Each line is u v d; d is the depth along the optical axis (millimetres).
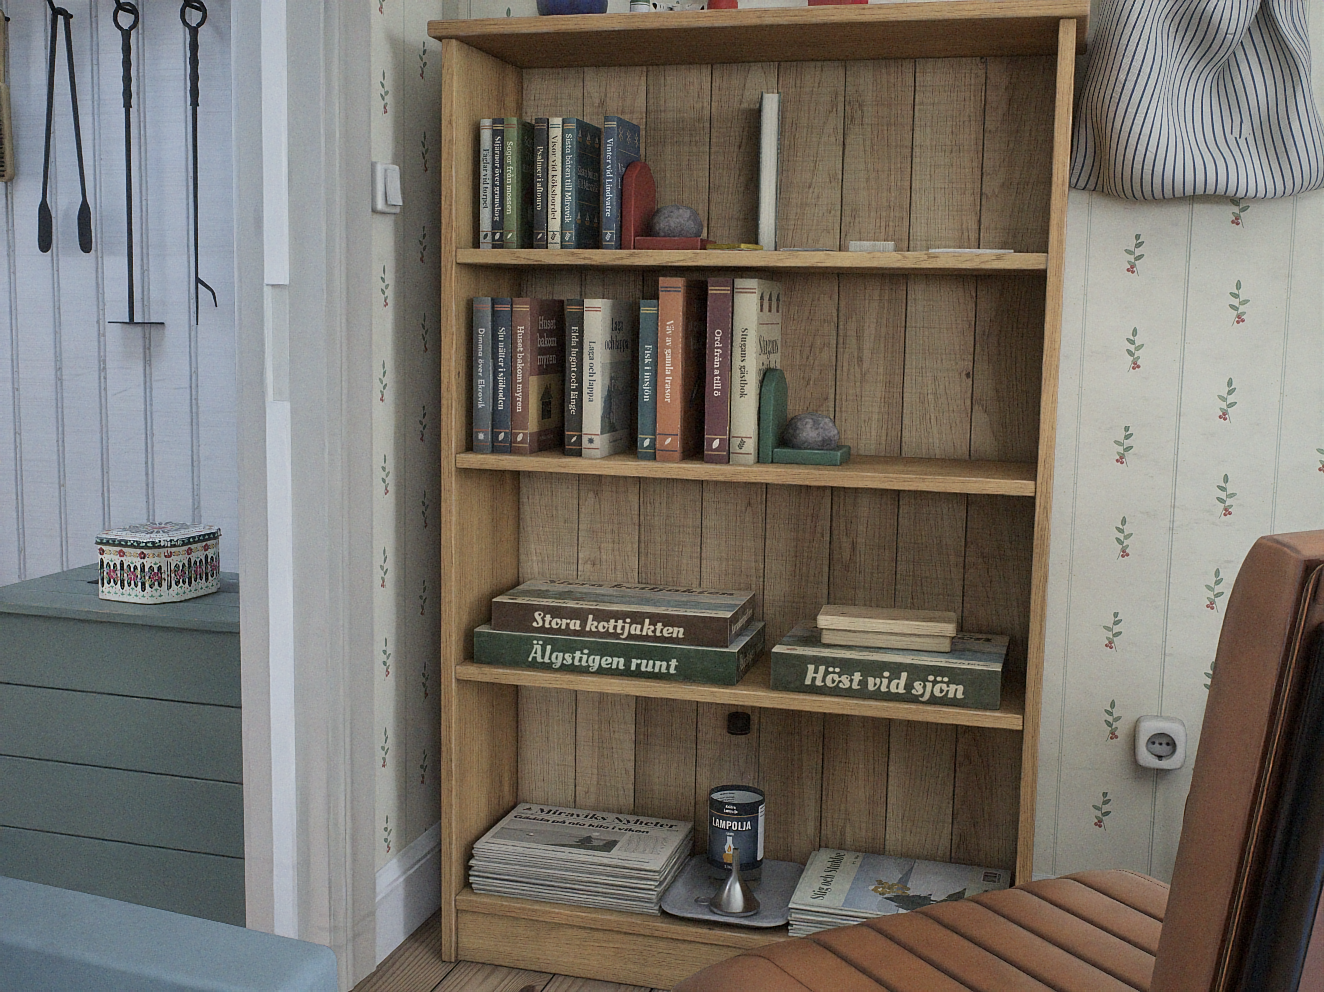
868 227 2067
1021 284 2020
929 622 1941
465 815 2113
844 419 2108
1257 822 620
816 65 2060
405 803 2184
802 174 2083
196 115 2328
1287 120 1842
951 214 2034
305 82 1836
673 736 2234
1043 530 1806
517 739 2306
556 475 2236
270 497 1903
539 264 1962
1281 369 1968
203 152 2364
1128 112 1853
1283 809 607
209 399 2413
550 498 2243
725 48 1979
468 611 2086
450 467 2010
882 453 2099
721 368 1924
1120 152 1880
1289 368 1965
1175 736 2020
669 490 2190
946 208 2035
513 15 2198
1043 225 2003
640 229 2001
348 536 1932
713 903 2048
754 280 1907
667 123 2127
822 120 2067
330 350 1878
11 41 2436
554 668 2030
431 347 2191
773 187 1958
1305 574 594
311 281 1866
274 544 1909
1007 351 2035
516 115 2165
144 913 653
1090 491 2053
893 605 2120
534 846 2095
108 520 2494
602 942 2044
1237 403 1988
